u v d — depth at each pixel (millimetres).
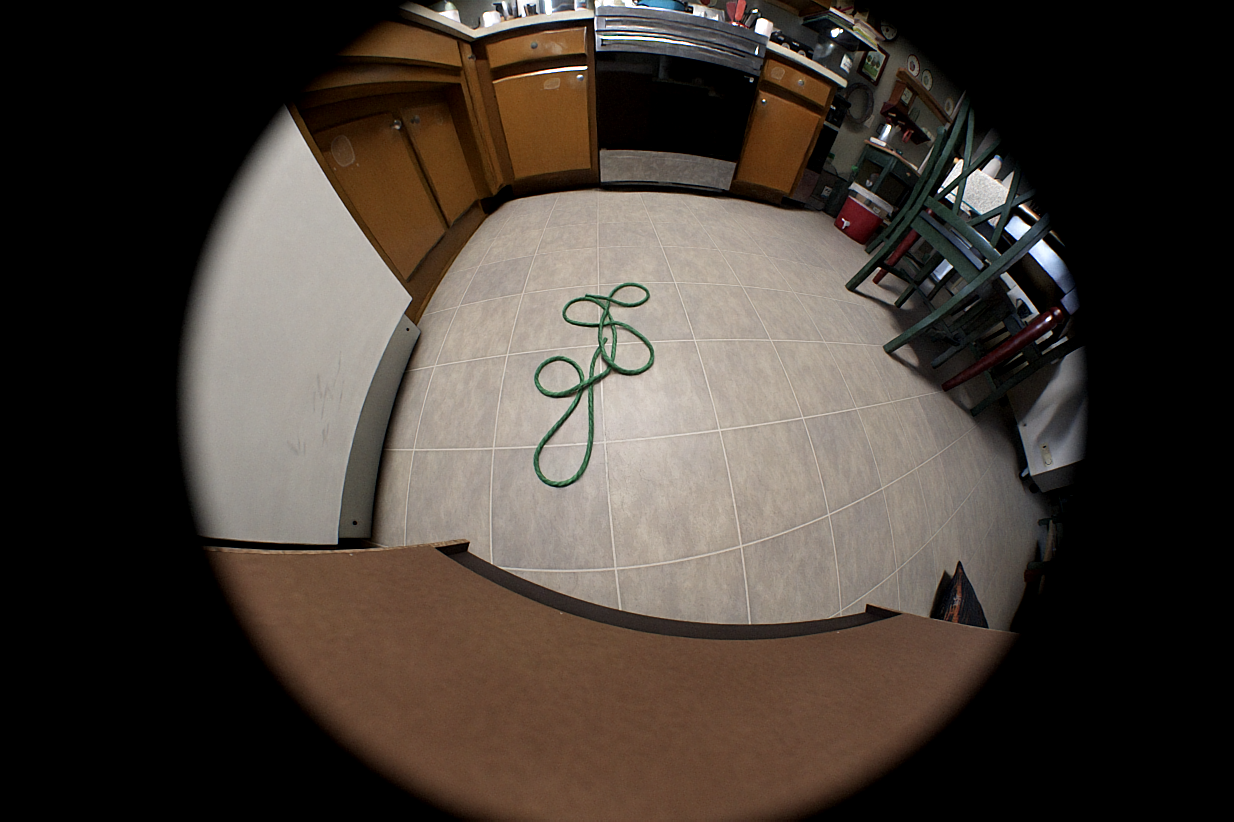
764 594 305
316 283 170
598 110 599
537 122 627
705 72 433
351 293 250
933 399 512
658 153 815
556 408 452
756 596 304
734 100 537
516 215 882
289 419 142
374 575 115
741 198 1121
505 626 153
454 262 705
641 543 351
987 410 516
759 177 932
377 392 381
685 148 787
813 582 306
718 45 318
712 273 669
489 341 523
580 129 700
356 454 304
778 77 402
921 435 444
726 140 730
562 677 110
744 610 294
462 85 316
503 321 552
